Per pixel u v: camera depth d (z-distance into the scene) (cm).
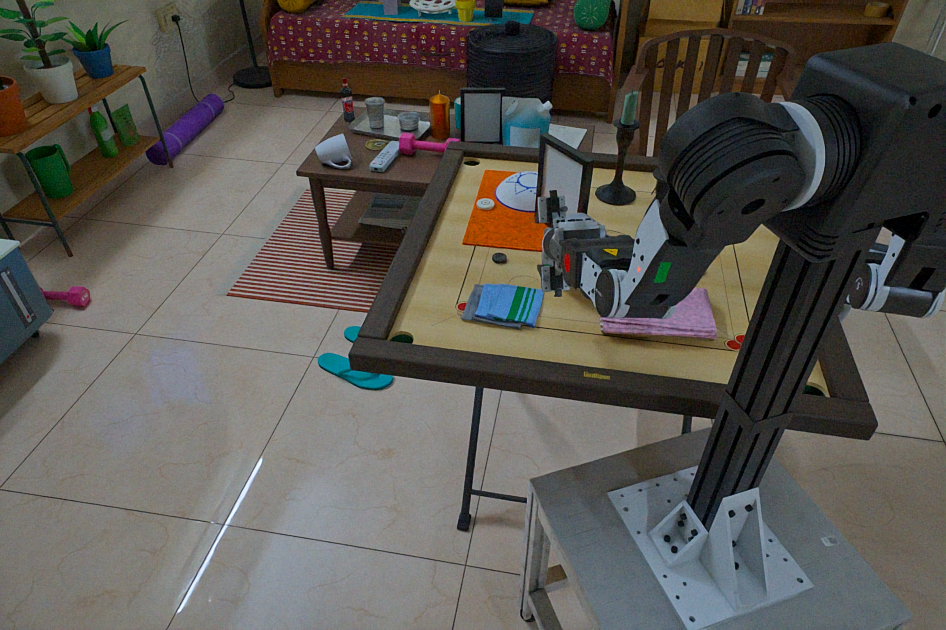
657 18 351.2
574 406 195.3
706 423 190.5
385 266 248.1
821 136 57.6
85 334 219.7
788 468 178.7
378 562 157.7
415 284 130.8
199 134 334.4
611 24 335.9
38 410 194.5
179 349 214.1
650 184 161.3
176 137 313.1
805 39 375.9
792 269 73.2
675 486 116.5
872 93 57.3
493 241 141.7
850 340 217.5
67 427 189.6
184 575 155.6
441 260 137.1
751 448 90.5
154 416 192.6
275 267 247.5
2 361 198.5
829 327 77.3
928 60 60.7
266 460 180.5
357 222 245.9
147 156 307.1
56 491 173.4
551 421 190.9
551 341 118.1
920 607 150.5
